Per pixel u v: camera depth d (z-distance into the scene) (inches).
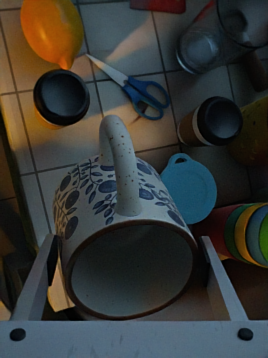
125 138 9.45
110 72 24.12
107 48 24.22
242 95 27.37
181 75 25.86
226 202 27.17
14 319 7.86
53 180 23.38
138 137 25.01
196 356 6.28
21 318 7.89
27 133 22.84
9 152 40.97
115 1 24.30
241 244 20.42
